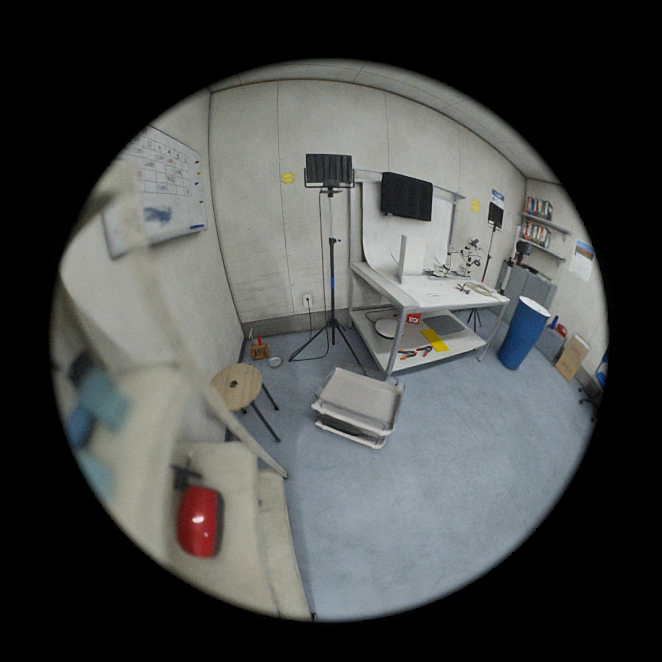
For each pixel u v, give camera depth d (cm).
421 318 168.2
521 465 57.6
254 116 58.5
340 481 79.1
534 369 121.0
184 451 43.5
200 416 72.9
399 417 108.9
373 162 100.5
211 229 101.8
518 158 61.2
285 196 109.9
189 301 78.5
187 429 59.2
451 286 108.2
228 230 114.9
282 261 142.5
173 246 60.1
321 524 59.8
